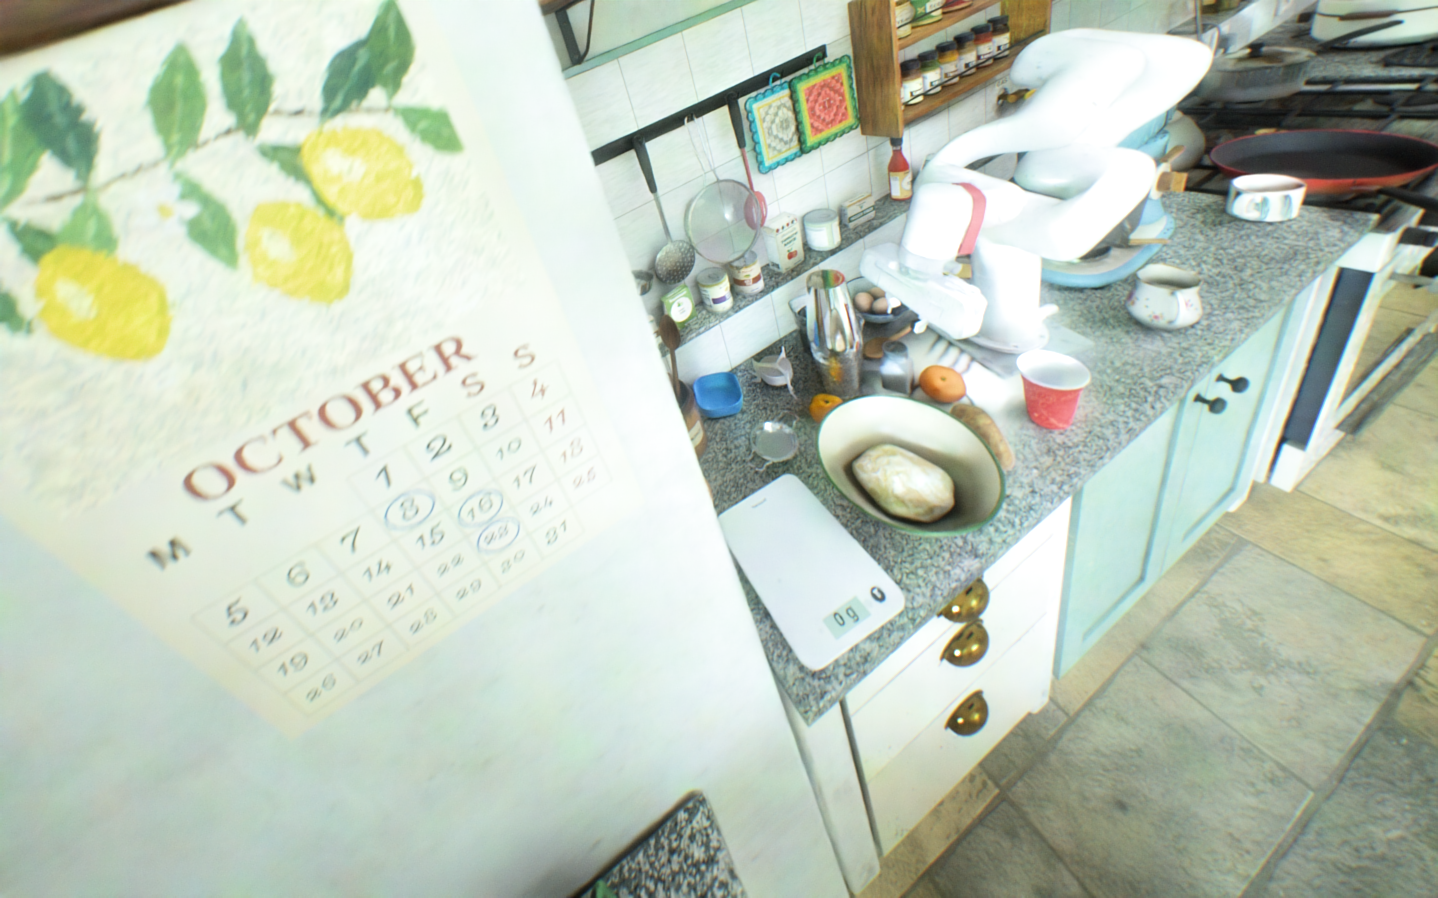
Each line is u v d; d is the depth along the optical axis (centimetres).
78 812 27.4
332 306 24.8
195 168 21.1
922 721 75.3
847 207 109.1
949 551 62.9
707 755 52.0
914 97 101.0
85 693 25.8
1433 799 79.2
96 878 29.0
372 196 24.0
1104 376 75.9
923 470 67.6
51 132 19.0
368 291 25.2
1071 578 83.7
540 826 44.2
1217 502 108.7
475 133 25.1
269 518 26.5
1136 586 101.4
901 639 57.8
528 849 44.5
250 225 22.4
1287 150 103.8
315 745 32.3
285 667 29.4
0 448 21.2
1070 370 70.1
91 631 25.0
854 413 78.4
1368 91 112.7
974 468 66.1
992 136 72.4
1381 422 123.9
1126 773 91.4
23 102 18.5
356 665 31.3
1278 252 84.5
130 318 21.7
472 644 35.1
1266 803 83.9
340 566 29.0
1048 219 69.4
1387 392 111.8
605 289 31.1
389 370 26.8
